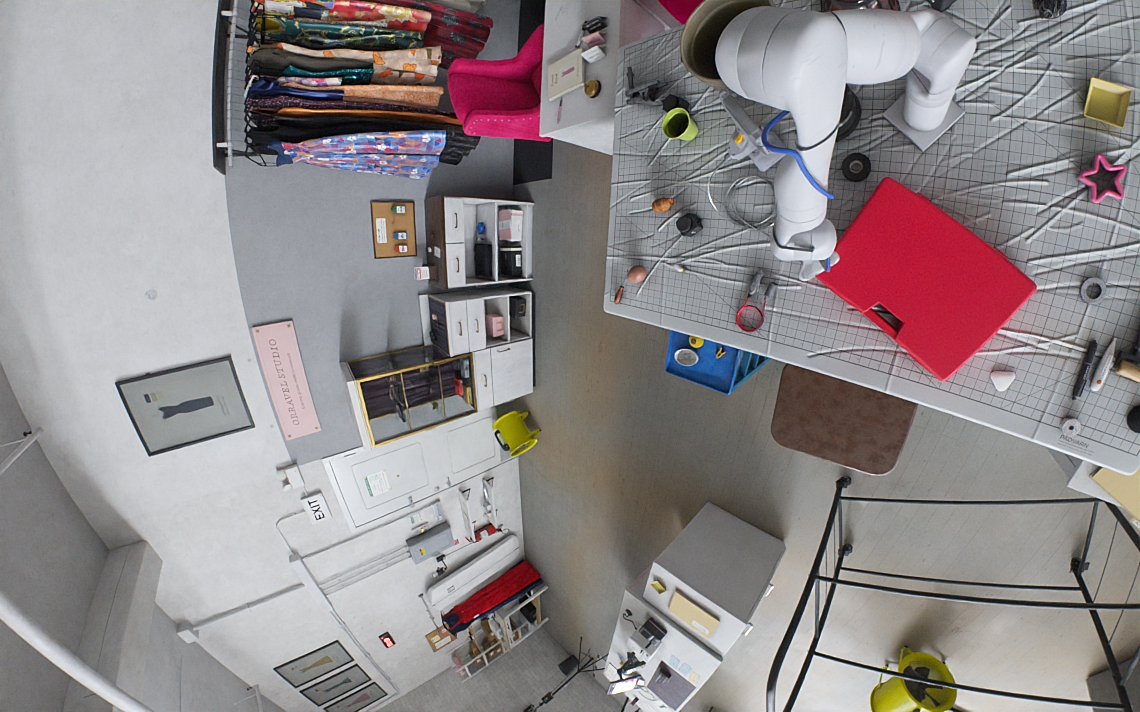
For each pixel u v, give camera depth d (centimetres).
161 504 155.6
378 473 292.1
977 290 44.4
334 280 226.4
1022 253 40.2
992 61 33.4
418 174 229.3
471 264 305.0
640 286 117.0
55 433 96.9
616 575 323.9
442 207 234.0
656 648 174.3
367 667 325.6
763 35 20.3
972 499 102.8
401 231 251.0
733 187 85.2
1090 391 32.3
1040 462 79.6
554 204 274.0
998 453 94.0
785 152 28.5
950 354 50.2
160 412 151.7
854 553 149.2
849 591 151.7
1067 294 34.5
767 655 199.5
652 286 113.2
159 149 117.9
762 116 73.8
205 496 181.3
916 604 121.5
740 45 22.3
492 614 416.4
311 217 201.7
